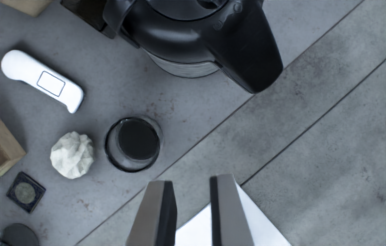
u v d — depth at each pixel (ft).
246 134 4.508
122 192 2.117
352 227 4.571
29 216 2.143
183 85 2.061
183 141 2.085
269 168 4.534
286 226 4.588
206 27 1.017
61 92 2.016
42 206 2.136
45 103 2.087
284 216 4.578
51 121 2.094
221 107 2.066
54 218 2.140
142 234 0.254
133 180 2.110
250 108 4.482
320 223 4.576
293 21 2.019
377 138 4.474
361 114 4.455
